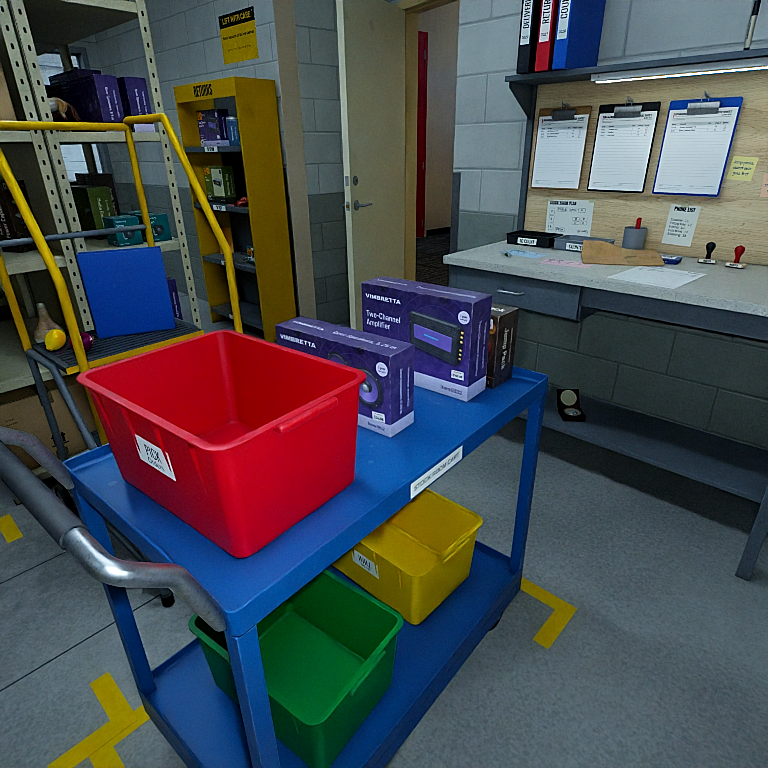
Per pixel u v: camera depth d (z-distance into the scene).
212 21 3.552
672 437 2.117
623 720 1.300
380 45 3.251
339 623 1.254
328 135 3.641
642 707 1.329
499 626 1.558
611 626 1.553
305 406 0.714
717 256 1.935
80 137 1.922
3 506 2.114
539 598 1.651
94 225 2.351
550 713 1.318
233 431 1.045
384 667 1.108
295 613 1.359
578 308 1.802
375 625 1.171
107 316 1.811
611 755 1.226
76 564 1.813
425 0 3.249
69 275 2.171
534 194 2.342
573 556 1.818
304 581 0.701
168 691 1.176
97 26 2.146
